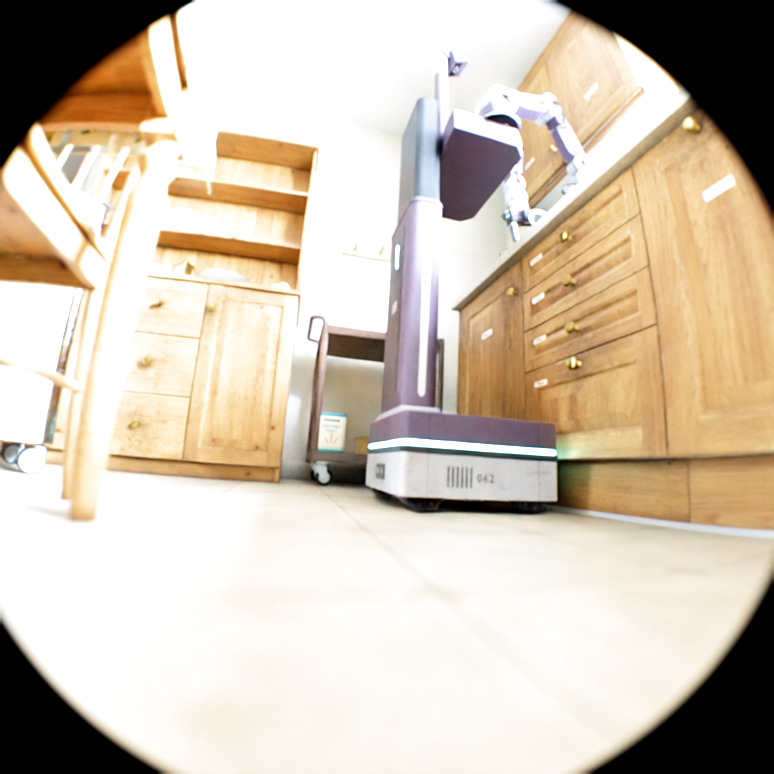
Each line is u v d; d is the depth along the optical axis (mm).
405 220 1143
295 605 263
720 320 624
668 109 672
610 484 925
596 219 964
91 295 630
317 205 2321
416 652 202
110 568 293
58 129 542
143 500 724
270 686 158
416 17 1726
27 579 231
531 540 579
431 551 472
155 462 1507
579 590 323
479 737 129
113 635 182
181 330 1586
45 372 499
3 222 493
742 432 568
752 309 561
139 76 537
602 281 933
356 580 334
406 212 1140
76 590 233
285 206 2181
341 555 424
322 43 1909
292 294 1721
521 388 1252
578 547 527
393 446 947
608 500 924
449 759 116
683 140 685
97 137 608
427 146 1155
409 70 2063
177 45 487
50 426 976
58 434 1405
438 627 239
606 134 1316
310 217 2296
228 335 1630
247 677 163
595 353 942
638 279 820
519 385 1265
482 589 325
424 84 2152
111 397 489
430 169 1141
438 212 1107
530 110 1215
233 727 126
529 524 765
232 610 242
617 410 856
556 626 242
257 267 2131
